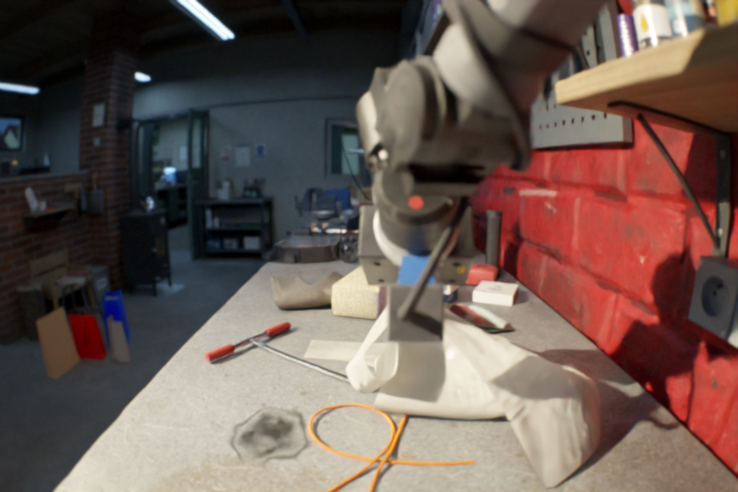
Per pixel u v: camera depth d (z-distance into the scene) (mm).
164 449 312
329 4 3513
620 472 260
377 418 407
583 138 587
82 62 4190
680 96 193
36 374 1650
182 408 392
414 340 282
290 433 371
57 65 3504
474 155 207
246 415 399
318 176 5378
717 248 286
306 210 2155
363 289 697
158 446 314
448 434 372
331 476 309
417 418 405
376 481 304
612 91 232
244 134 5259
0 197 1871
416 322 284
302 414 408
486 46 146
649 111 255
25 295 2012
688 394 320
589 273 639
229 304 767
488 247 967
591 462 288
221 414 394
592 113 545
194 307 3252
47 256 2512
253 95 5163
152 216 3386
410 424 394
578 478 271
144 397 398
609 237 559
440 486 293
